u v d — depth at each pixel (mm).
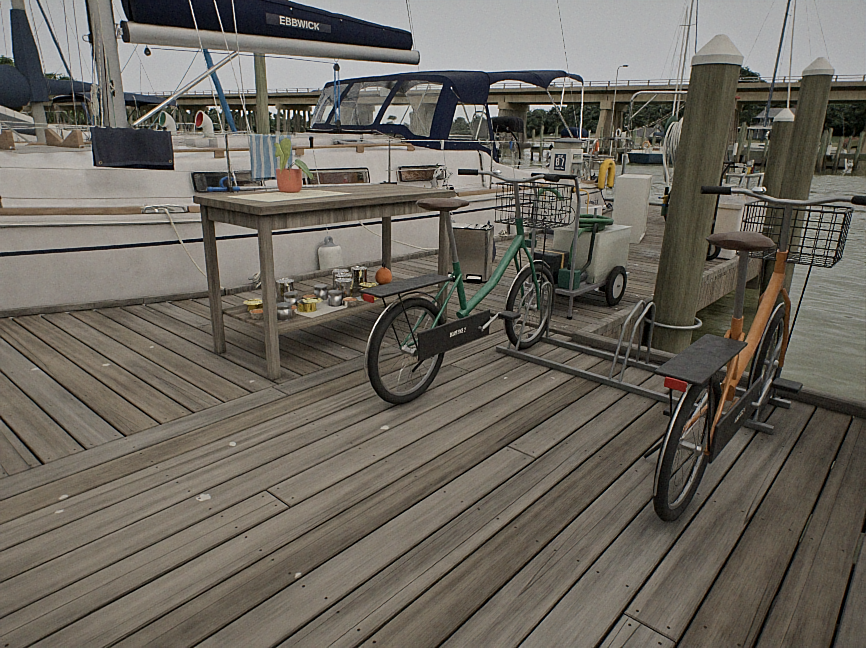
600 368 3177
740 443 2420
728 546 1801
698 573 1686
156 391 2766
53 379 2906
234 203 2752
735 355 1804
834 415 2692
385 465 2198
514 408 2685
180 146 5650
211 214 2992
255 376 2965
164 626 1462
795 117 6289
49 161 4521
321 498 1990
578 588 1619
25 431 2377
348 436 2401
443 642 1454
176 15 5780
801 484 2140
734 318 1985
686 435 2477
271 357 2886
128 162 4299
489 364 3196
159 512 1897
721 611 1552
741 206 5972
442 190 3606
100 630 1447
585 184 9249
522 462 2241
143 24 5638
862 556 1772
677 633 1478
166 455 2229
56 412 2542
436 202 2500
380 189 3572
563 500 2011
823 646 1451
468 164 7731
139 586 1594
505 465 2217
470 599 1571
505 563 1707
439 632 1465
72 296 4270
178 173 5006
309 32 6951
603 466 2226
